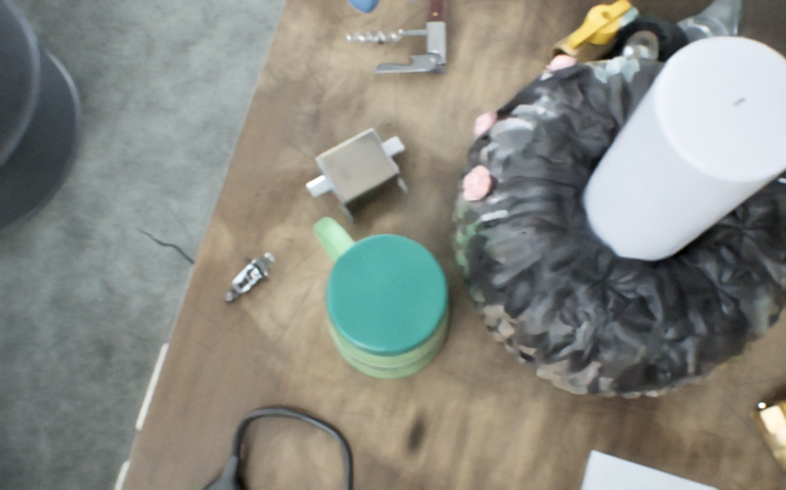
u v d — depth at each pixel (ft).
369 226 2.068
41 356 4.918
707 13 1.989
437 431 1.933
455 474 1.906
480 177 1.737
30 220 5.145
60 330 4.957
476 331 1.992
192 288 2.038
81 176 5.213
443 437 1.929
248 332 2.006
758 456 1.898
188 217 5.123
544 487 1.893
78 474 4.732
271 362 1.985
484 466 1.909
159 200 5.157
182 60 5.407
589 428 1.925
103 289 5.017
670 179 1.297
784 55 2.161
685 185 1.284
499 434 1.927
